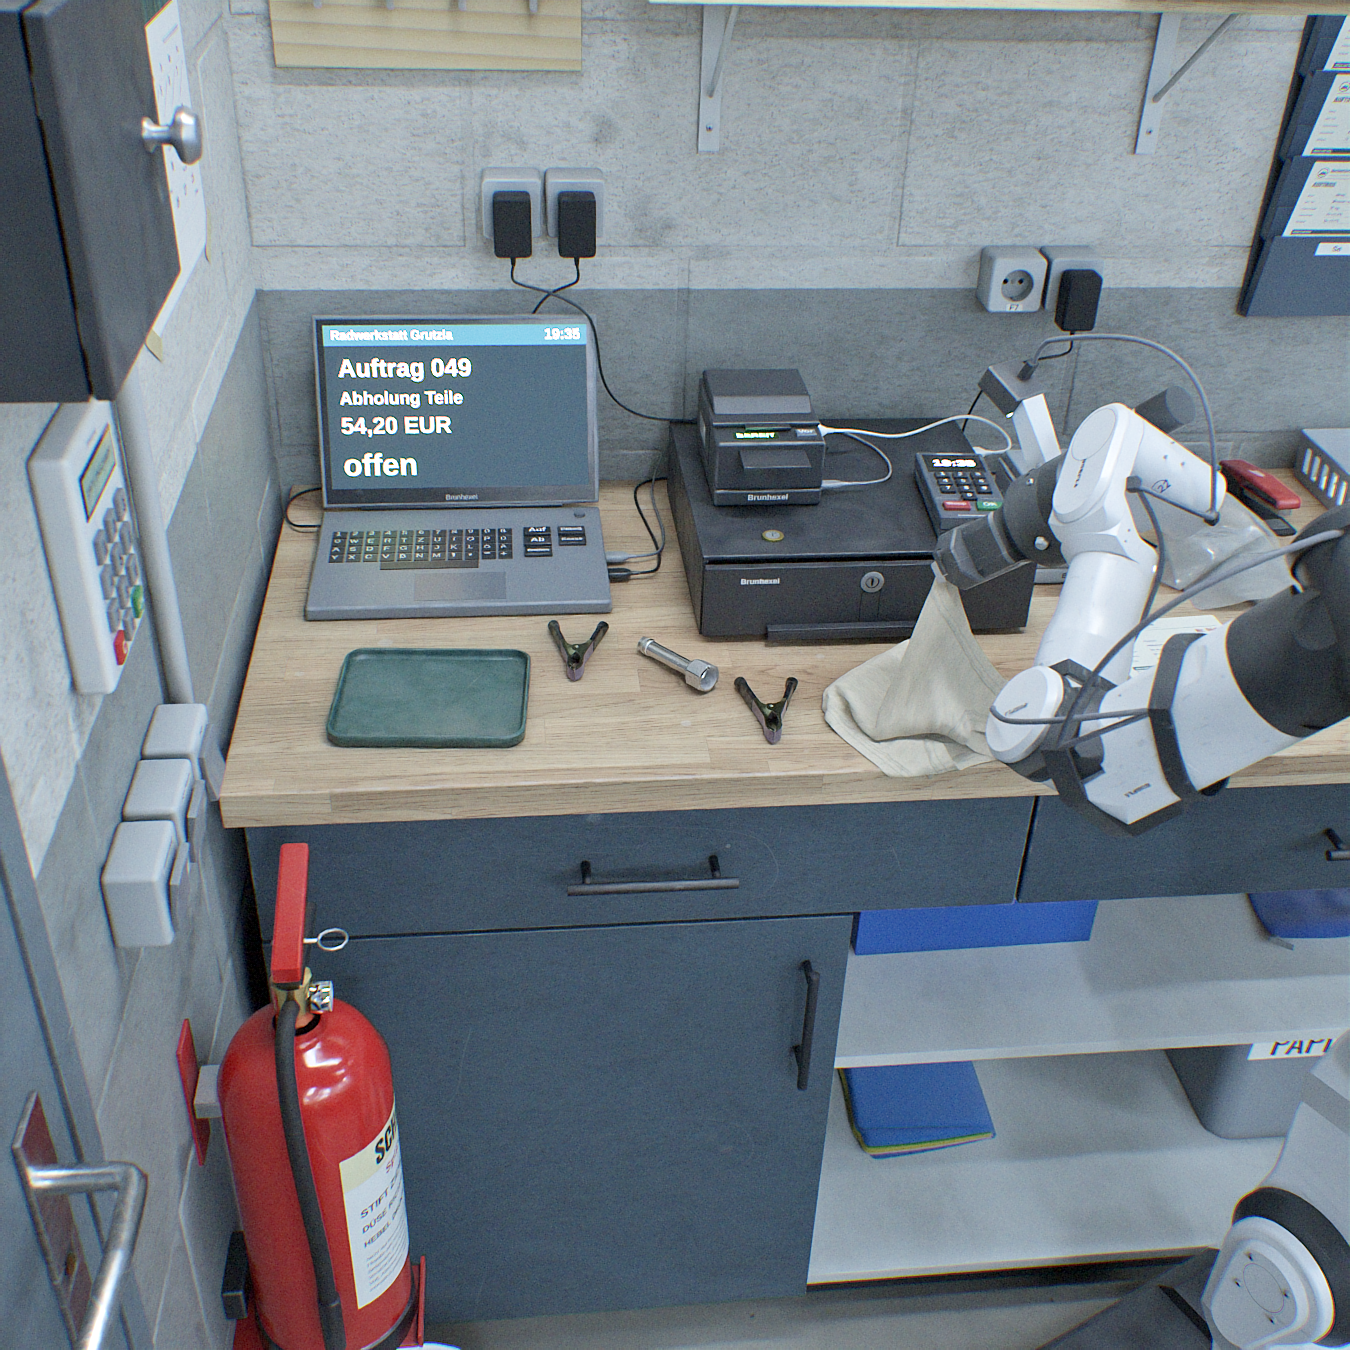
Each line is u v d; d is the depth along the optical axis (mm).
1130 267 1884
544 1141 1729
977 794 1481
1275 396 2003
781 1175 1806
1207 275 1901
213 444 1498
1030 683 1133
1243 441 2037
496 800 1422
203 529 1434
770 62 1706
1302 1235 1341
